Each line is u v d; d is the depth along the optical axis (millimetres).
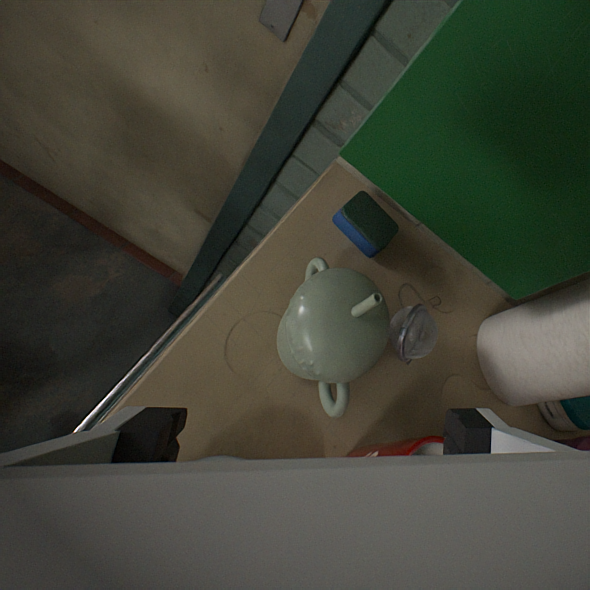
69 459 67
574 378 341
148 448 77
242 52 497
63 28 564
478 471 57
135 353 865
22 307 787
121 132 686
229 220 593
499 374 396
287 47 472
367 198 408
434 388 361
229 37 488
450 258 493
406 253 442
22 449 65
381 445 256
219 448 231
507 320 416
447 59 227
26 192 897
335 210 405
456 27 214
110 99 636
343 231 390
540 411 444
